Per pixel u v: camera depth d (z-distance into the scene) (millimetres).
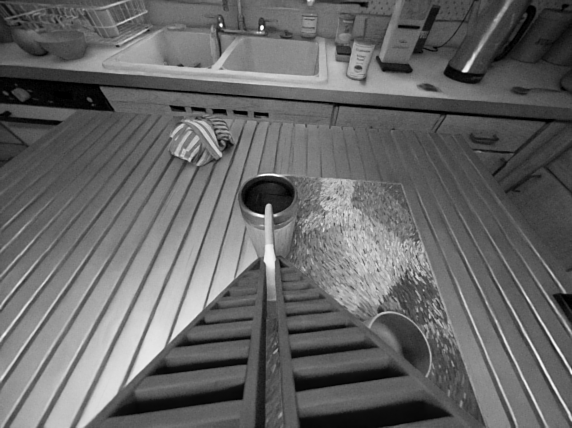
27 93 817
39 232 423
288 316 73
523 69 908
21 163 543
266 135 671
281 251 350
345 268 399
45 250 401
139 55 870
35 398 277
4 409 269
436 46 1062
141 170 542
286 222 275
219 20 976
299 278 98
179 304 354
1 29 823
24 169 528
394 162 604
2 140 1033
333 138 664
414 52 968
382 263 408
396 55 822
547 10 861
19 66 721
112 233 429
